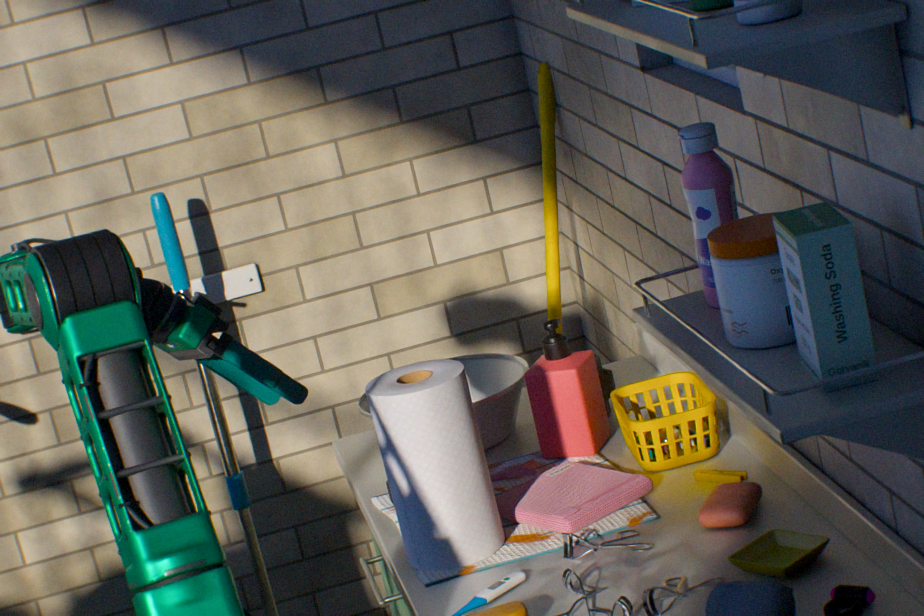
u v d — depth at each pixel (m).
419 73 3.629
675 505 2.679
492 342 3.764
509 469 2.908
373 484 3.011
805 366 2.088
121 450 2.146
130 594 3.746
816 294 1.992
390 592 3.204
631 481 2.722
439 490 2.611
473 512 2.631
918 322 2.076
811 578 2.379
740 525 2.570
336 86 3.608
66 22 3.499
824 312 1.997
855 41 1.926
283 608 3.805
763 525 2.553
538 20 3.442
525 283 3.750
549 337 2.911
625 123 3.050
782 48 1.865
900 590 2.296
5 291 2.454
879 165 2.064
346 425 3.749
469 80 3.648
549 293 3.551
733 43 1.878
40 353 3.618
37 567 3.703
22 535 3.685
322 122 3.617
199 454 3.711
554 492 2.748
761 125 2.408
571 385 2.882
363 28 3.593
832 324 2.000
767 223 2.199
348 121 3.625
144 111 3.557
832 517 2.496
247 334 3.678
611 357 3.607
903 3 1.886
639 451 2.809
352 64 3.604
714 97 2.601
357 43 3.597
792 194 2.365
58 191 3.560
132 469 2.134
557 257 3.536
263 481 3.744
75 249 2.183
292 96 3.597
